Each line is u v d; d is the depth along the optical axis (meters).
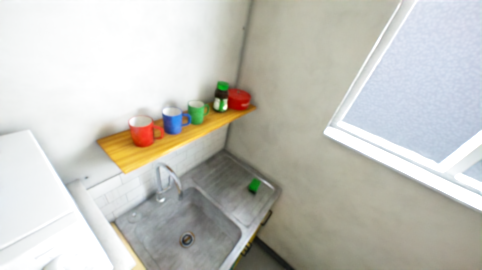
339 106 0.886
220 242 1.048
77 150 0.601
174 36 0.680
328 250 1.243
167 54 0.693
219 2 0.769
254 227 1.000
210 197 1.101
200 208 1.190
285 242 1.502
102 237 0.514
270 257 1.693
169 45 0.682
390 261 0.994
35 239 0.276
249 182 1.269
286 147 1.134
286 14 0.849
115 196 0.820
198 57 0.823
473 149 0.711
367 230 1.009
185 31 0.707
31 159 0.384
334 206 1.081
